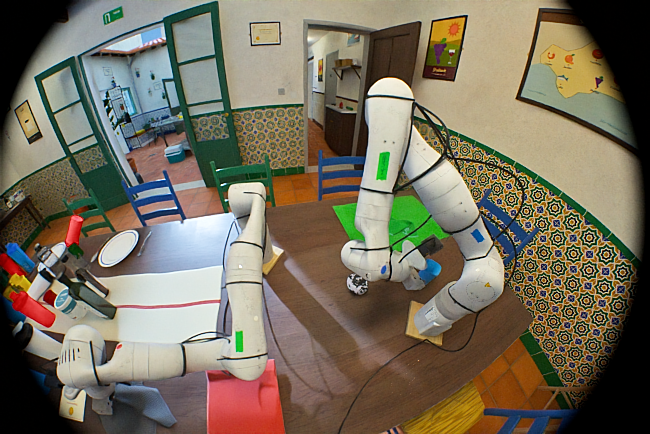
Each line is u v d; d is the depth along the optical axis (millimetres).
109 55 2651
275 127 2325
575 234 577
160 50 3995
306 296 593
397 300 578
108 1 662
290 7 1411
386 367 416
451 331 475
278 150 2552
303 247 763
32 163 1148
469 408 431
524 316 457
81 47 815
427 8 1161
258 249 430
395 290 608
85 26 691
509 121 915
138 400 257
